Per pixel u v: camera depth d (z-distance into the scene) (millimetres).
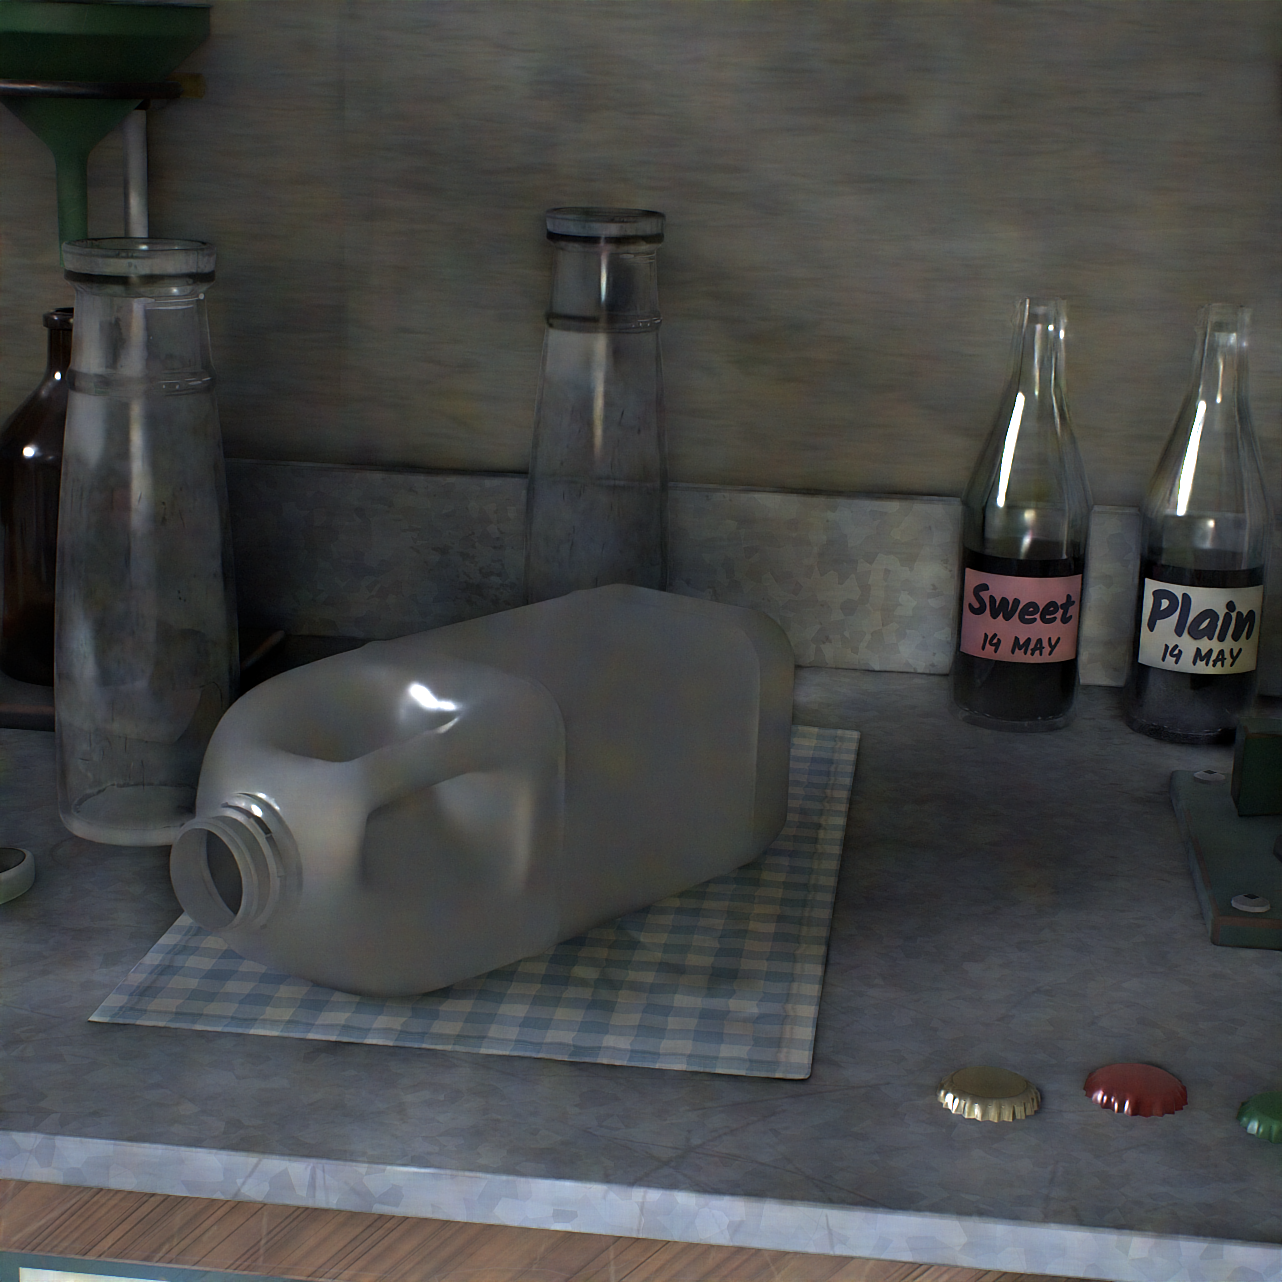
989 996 819
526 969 826
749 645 893
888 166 1188
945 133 1180
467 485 1237
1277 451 1196
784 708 913
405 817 902
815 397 1220
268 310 1246
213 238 1241
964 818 1006
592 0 1187
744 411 1226
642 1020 787
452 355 1239
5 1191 704
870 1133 714
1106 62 1163
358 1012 786
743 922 876
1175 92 1162
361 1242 693
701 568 1231
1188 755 1105
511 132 1208
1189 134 1166
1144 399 1199
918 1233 668
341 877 758
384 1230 691
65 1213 703
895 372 1212
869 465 1224
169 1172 694
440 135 1213
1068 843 978
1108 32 1159
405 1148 695
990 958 853
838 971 837
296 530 1255
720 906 892
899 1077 753
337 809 756
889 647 1228
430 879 902
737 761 893
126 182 1168
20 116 1067
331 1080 738
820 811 1005
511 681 811
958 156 1182
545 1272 687
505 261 1224
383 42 1205
